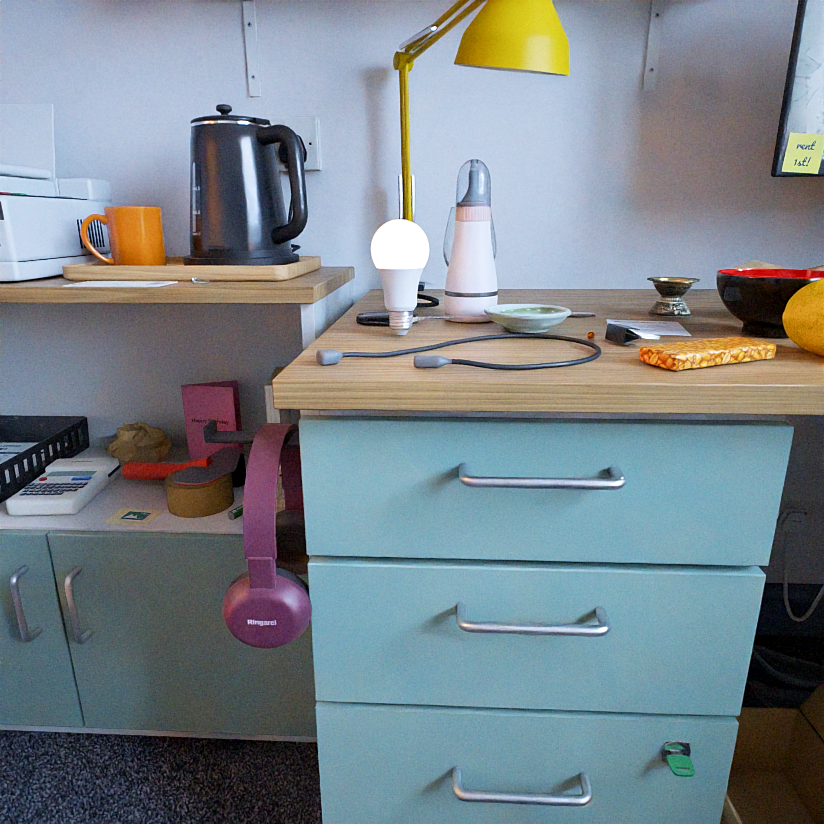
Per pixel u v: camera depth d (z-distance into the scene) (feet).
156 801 3.196
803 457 3.735
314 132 3.559
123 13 3.530
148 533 3.057
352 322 2.551
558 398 1.605
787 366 1.751
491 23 2.405
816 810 3.033
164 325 3.967
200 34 3.540
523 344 2.081
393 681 2.020
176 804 3.183
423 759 2.109
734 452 1.725
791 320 1.859
